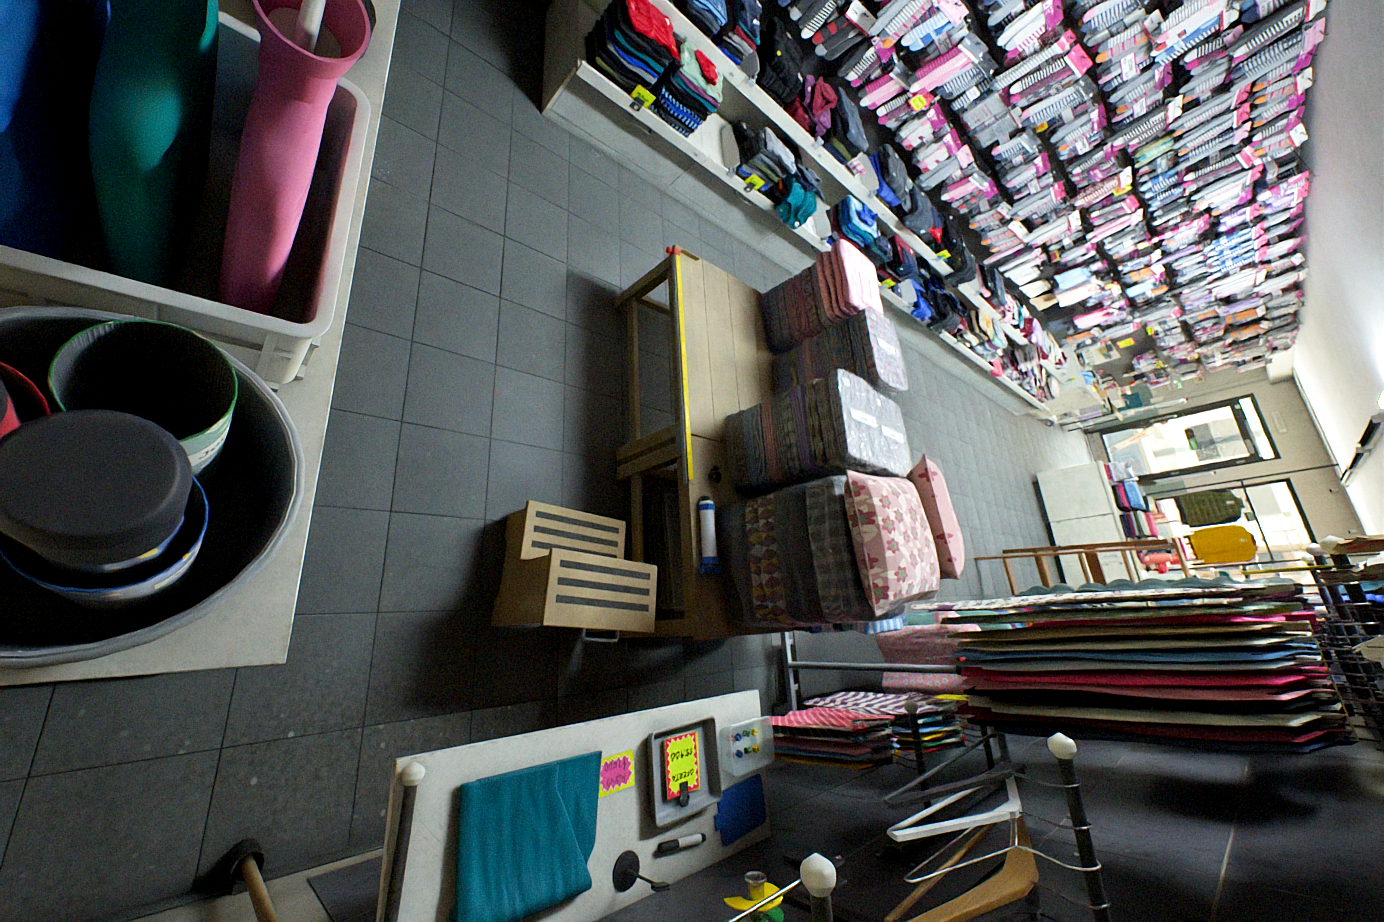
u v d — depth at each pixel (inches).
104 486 6.58
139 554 8.03
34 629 12.43
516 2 105.09
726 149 117.16
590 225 102.16
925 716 64.96
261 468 14.78
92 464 6.57
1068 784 28.62
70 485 6.40
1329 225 156.48
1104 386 308.42
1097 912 26.91
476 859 33.50
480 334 79.88
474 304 80.57
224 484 15.45
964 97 127.32
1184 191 160.06
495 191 89.01
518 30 103.34
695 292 88.17
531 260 90.20
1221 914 34.83
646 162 113.24
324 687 56.16
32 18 9.44
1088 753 72.39
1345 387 211.62
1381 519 240.99
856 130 123.56
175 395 12.64
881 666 85.80
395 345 70.89
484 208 86.58
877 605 55.64
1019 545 224.82
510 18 102.71
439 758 34.34
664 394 103.32
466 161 86.69
